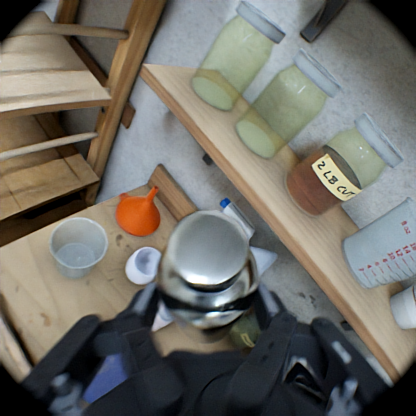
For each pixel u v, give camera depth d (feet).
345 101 1.087
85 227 1.698
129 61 1.619
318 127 1.215
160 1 1.344
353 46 0.966
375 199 1.174
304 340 0.354
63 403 0.223
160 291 0.464
